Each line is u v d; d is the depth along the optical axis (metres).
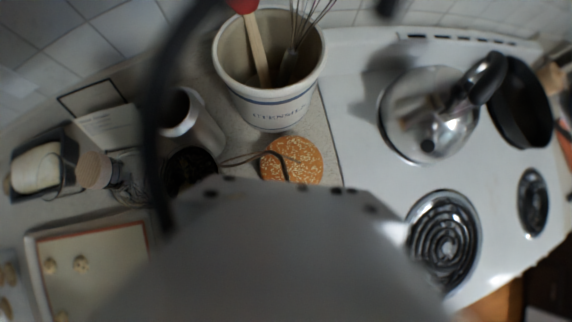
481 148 0.385
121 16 0.241
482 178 0.377
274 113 0.306
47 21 0.187
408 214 0.377
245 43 0.315
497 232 0.361
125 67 0.331
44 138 0.365
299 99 0.286
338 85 0.413
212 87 0.423
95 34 0.251
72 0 0.179
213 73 0.427
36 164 0.330
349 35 0.334
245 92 0.247
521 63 0.349
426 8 0.312
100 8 0.212
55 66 0.270
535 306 0.914
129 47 0.307
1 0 0.118
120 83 0.368
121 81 0.363
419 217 0.372
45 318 0.365
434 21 0.348
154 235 0.373
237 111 0.383
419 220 0.366
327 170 0.395
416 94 0.296
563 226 0.343
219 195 0.090
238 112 0.381
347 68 0.398
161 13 0.263
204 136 0.300
